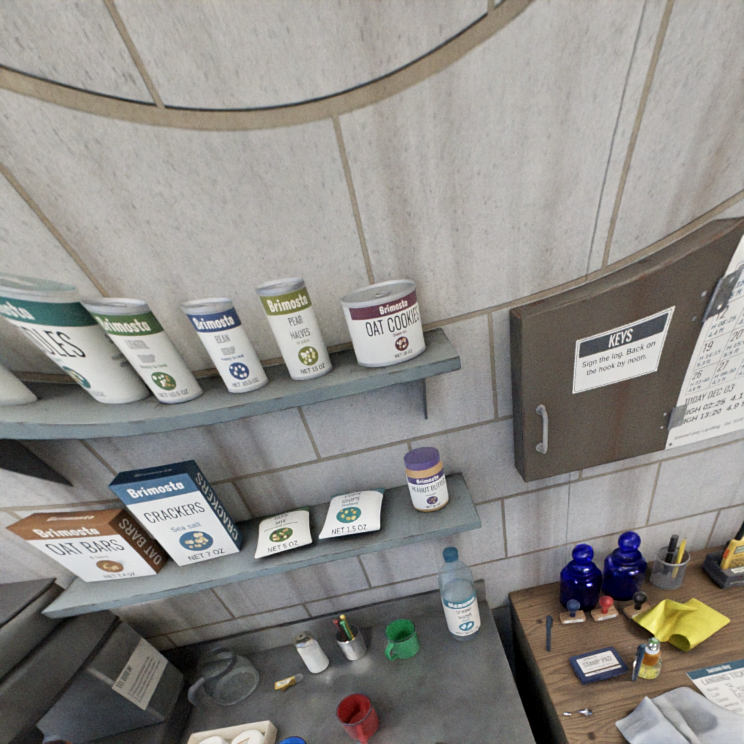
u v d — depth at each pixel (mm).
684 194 789
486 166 719
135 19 660
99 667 958
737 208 818
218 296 761
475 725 1025
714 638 1088
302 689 1192
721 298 803
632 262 817
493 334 843
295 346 690
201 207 713
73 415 710
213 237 726
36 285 696
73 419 697
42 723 1029
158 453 910
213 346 686
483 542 1186
